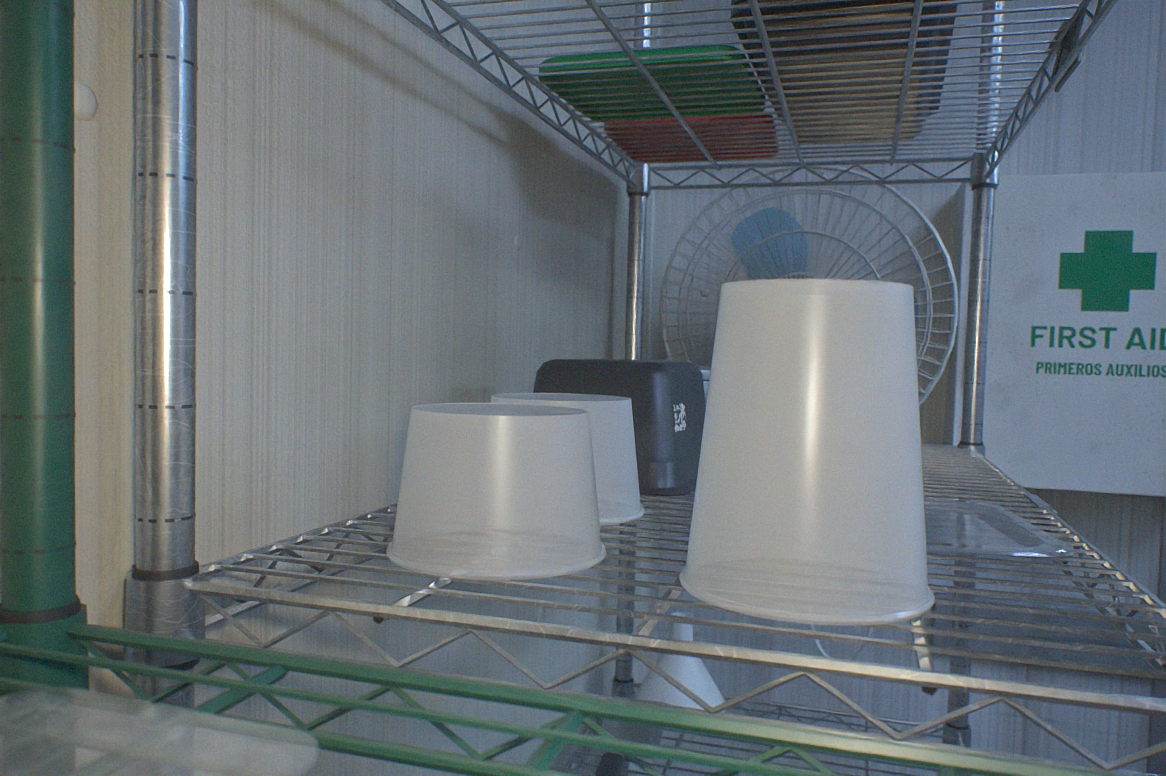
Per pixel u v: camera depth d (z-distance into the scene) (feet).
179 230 1.295
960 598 3.679
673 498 2.199
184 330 1.310
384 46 2.107
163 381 1.295
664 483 2.269
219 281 1.600
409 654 2.354
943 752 0.827
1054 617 4.680
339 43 1.929
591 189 3.737
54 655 1.016
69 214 1.114
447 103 2.433
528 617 3.218
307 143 1.834
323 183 1.893
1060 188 4.244
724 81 2.680
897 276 4.901
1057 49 2.301
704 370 3.542
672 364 2.425
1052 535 1.884
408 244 2.257
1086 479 4.264
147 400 1.294
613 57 2.593
